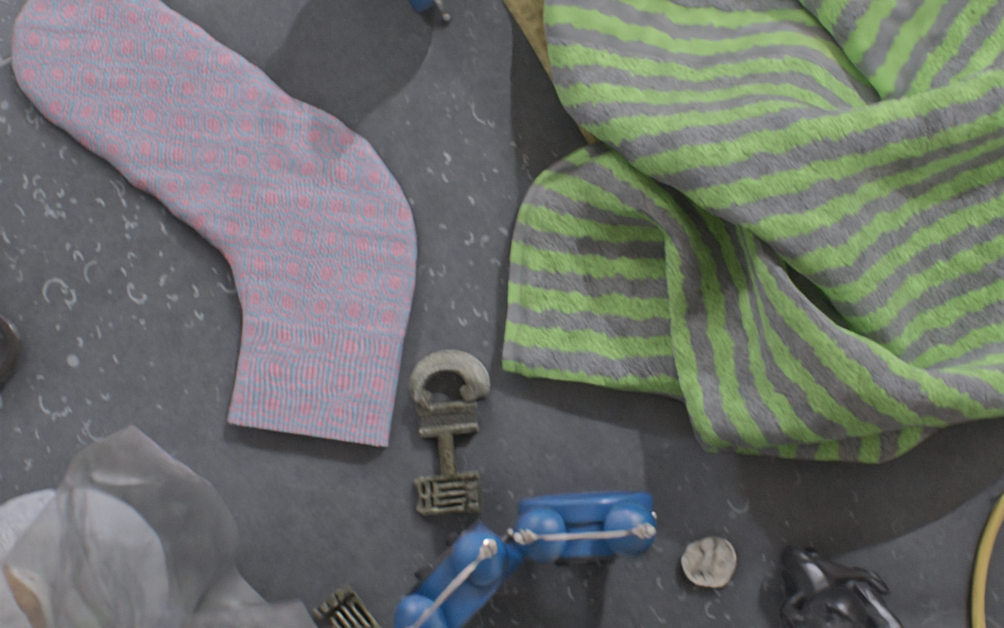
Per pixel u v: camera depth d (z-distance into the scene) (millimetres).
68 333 825
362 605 810
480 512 818
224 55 826
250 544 818
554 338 812
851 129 751
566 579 816
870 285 773
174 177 822
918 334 801
